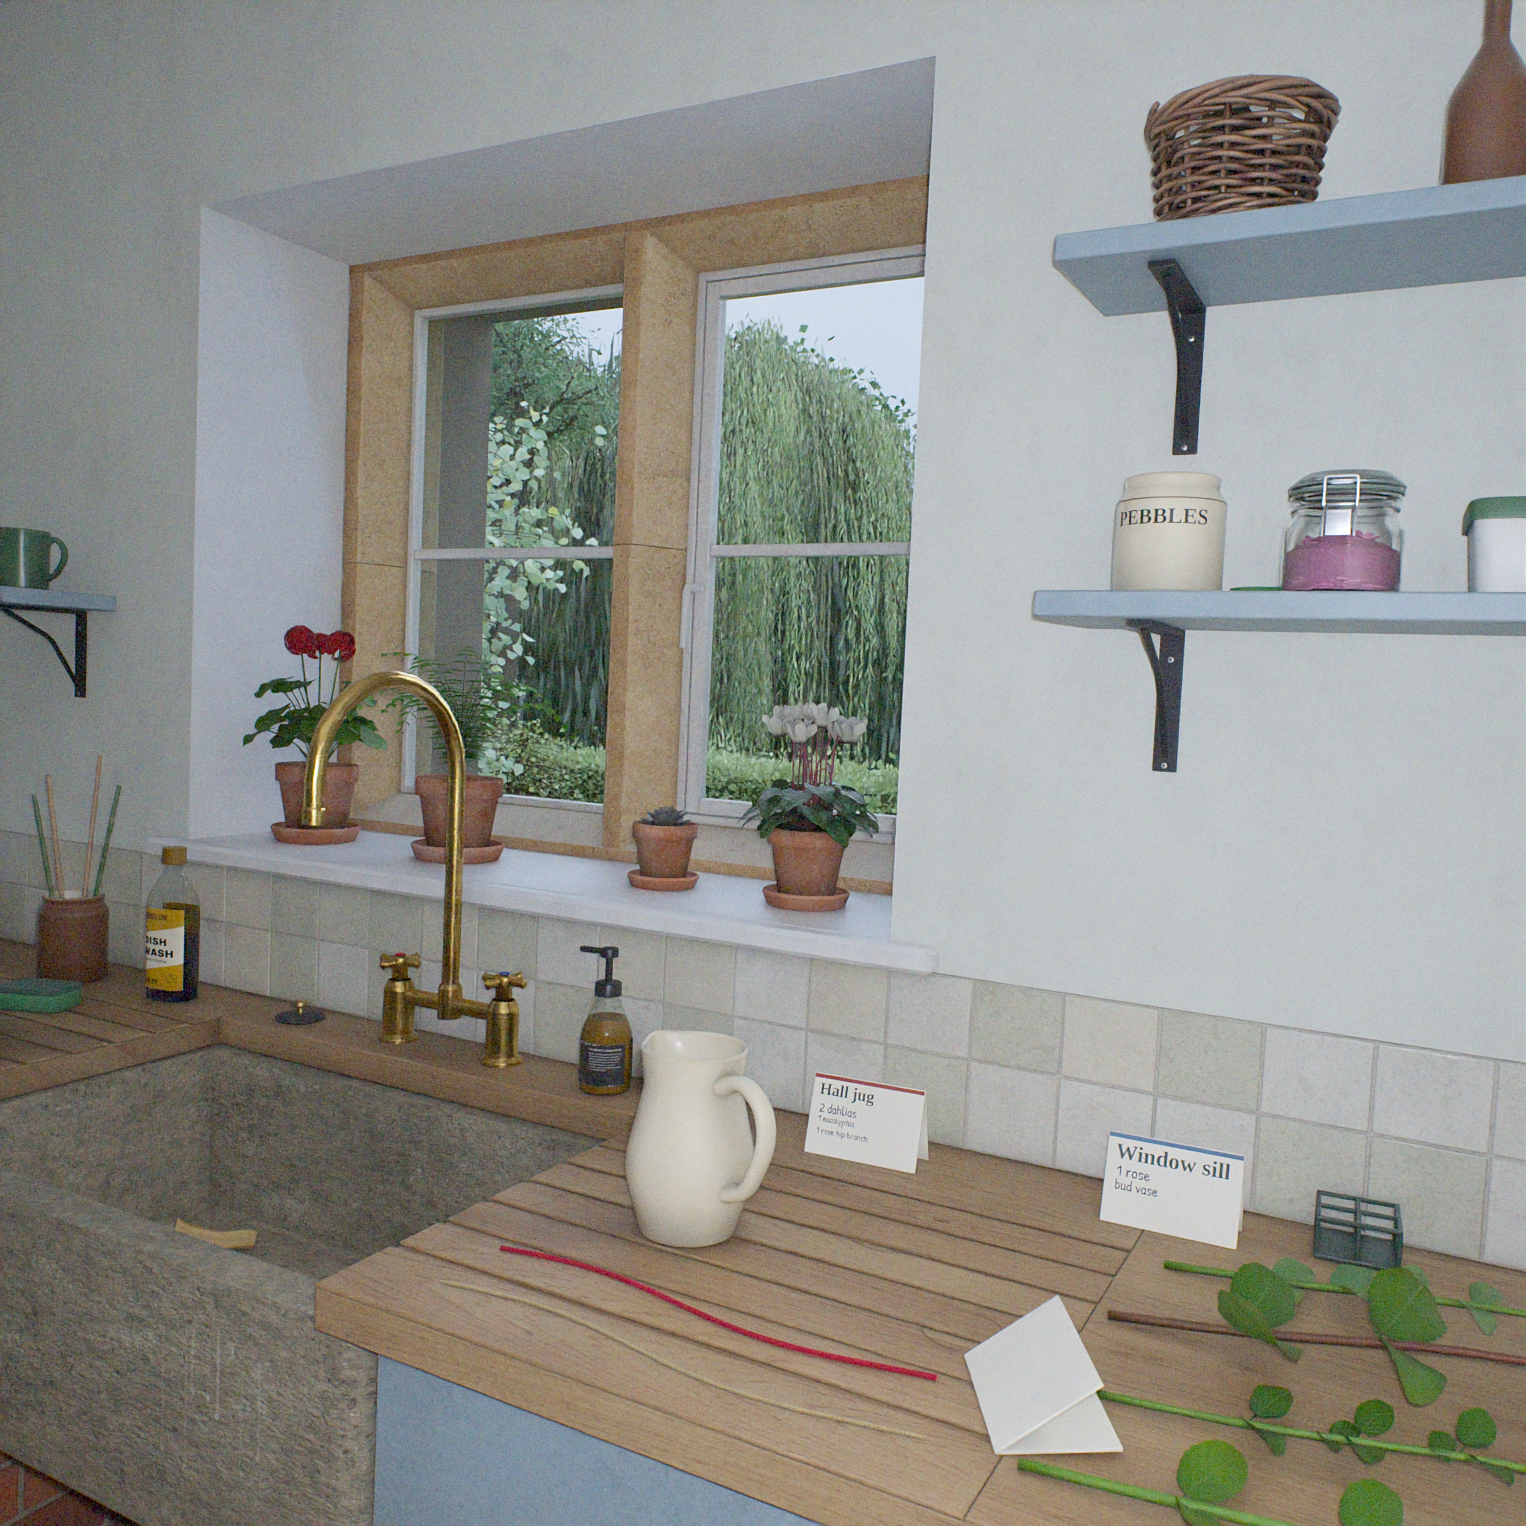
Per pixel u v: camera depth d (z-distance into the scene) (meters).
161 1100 1.747
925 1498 0.805
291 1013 1.836
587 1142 1.514
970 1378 0.950
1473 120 1.061
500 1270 1.088
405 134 1.782
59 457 2.165
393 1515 1.049
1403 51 1.200
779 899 1.637
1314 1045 1.252
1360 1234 1.170
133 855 2.087
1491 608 1.015
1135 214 1.320
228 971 1.989
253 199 1.948
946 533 1.427
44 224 2.165
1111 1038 1.346
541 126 1.672
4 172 2.213
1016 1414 0.876
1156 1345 1.011
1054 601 1.180
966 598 1.418
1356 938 1.242
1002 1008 1.401
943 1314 1.046
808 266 1.925
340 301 2.234
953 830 1.434
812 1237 1.182
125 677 2.101
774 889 1.710
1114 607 1.154
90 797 2.154
